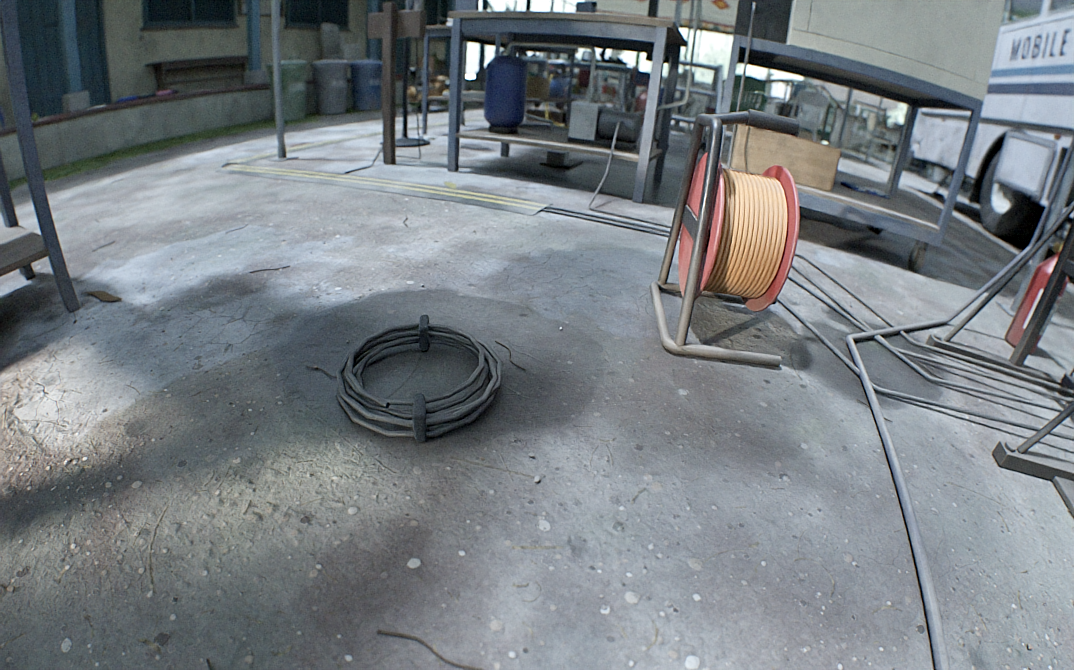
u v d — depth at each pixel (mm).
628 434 642
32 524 374
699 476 577
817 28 1267
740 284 803
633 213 1675
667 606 417
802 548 475
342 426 609
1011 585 388
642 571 453
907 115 2544
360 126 3784
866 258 1561
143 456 506
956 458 606
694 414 689
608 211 1618
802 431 663
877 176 5339
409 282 1017
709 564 460
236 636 342
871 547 469
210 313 840
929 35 1102
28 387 572
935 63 1136
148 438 534
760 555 469
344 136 3172
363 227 1332
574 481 561
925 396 764
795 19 1284
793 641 375
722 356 817
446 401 677
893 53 1190
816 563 455
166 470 494
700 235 752
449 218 1448
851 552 465
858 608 399
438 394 624
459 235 1310
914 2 1074
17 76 537
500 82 1910
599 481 563
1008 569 409
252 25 4105
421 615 395
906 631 365
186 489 476
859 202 1493
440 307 926
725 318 984
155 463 500
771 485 564
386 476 542
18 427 494
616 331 895
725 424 672
